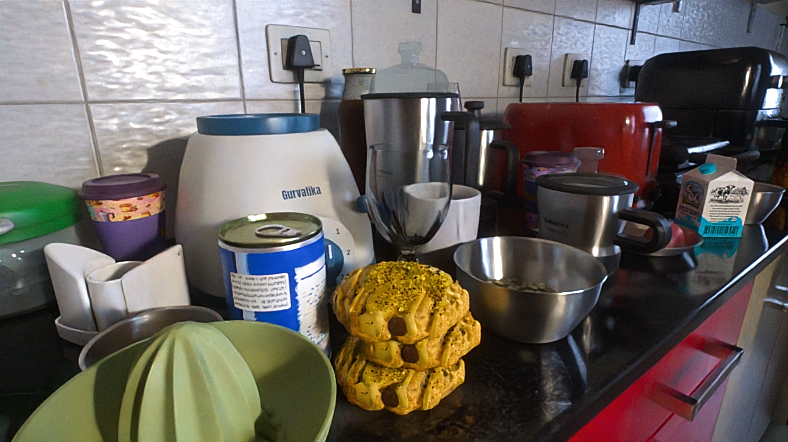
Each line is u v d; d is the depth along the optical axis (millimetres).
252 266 256
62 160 509
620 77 1268
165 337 176
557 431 254
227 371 183
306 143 384
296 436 212
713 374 440
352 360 287
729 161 565
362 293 267
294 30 634
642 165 649
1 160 475
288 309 269
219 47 585
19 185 405
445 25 818
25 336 355
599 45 1160
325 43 668
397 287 265
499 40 917
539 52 1009
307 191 370
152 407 167
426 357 256
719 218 576
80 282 322
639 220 420
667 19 1367
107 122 527
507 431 249
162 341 175
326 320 304
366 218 420
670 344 355
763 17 1935
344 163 415
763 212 624
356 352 295
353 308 258
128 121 540
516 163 613
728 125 943
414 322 243
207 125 378
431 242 411
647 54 1338
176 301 334
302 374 239
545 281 406
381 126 521
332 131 722
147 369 173
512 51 938
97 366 217
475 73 896
